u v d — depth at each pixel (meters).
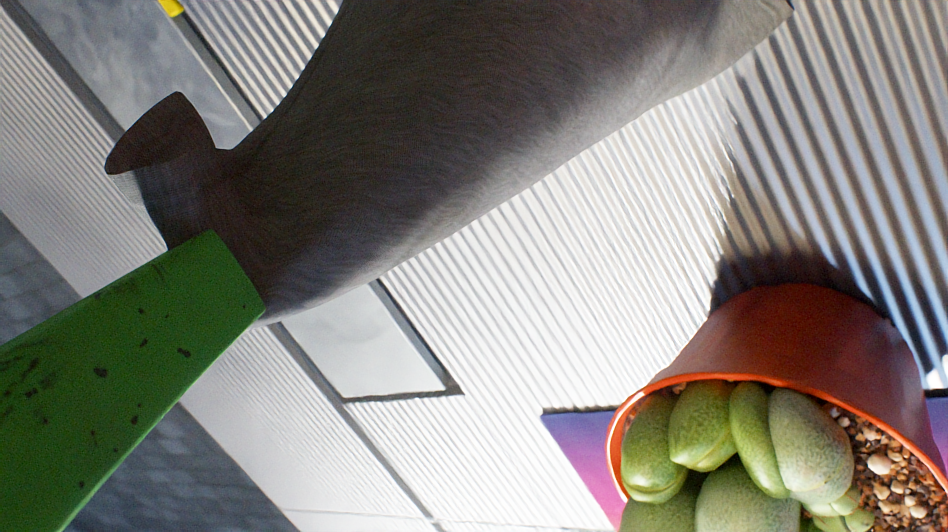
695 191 0.353
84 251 0.652
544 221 0.404
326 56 0.213
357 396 0.619
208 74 0.449
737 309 0.353
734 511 0.283
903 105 0.290
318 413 0.650
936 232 0.315
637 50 0.220
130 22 0.450
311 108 0.190
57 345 0.111
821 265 0.348
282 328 0.592
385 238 0.164
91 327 0.117
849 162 0.312
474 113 0.176
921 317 0.342
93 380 0.114
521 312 0.457
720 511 0.285
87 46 0.481
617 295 0.415
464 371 0.520
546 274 0.428
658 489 0.301
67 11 0.469
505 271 0.441
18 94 0.547
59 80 0.515
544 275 0.429
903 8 0.269
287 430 0.697
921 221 0.315
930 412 0.368
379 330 0.536
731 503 0.284
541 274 0.430
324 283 0.157
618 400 0.469
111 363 0.117
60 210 0.626
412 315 0.506
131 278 0.127
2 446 0.098
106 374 0.116
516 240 0.422
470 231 0.433
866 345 0.319
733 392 0.294
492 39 0.183
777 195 0.336
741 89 0.313
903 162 0.303
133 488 3.996
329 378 0.607
